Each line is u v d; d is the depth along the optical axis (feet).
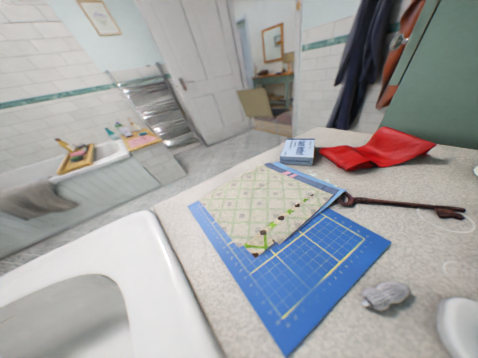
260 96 5.023
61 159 5.037
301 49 4.333
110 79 4.878
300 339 0.438
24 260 3.674
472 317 0.390
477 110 0.965
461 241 0.579
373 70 3.402
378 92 3.704
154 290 0.596
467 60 0.883
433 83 1.023
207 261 0.668
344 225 0.697
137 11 4.491
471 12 0.792
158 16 4.388
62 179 3.688
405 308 0.460
